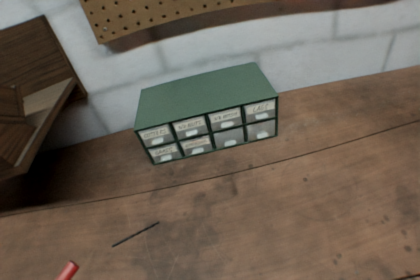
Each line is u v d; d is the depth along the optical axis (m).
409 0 0.407
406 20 0.438
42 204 0.424
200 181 0.399
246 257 0.289
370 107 0.442
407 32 0.461
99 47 0.408
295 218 0.314
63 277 0.139
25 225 0.388
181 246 0.318
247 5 0.395
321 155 0.384
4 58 0.361
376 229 0.266
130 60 0.442
